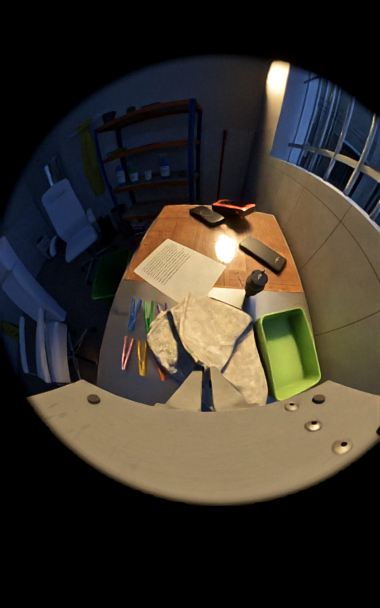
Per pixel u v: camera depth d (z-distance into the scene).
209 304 0.239
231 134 0.690
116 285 0.900
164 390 0.173
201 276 0.312
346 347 0.152
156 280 0.294
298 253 0.360
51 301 0.382
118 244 1.467
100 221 1.280
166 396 0.166
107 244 1.435
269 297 0.300
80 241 0.800
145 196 1.228
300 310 0.239
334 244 0.214
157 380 0.181
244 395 0.150
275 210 0.516
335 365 0.162
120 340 0.209
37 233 0.749
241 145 0.783
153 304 0.259
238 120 0.557
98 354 0.745
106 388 0.142
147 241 0.363
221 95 0.324
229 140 0.746
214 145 0.795
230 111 0.478
